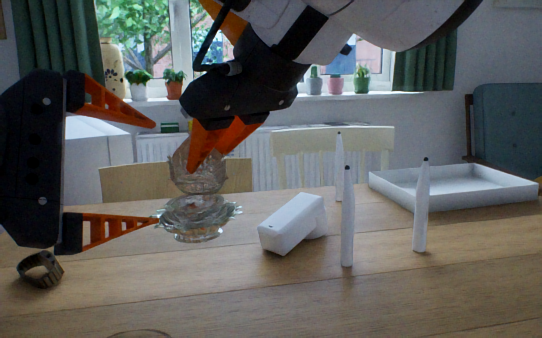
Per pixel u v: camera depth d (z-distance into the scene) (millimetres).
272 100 399
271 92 385
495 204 961
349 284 630
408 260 703
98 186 1258
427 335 509
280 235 702
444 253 726
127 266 698
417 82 2198
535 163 2251
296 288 622
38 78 322
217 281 646
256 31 331
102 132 1303
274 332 521
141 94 2076
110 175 1110
